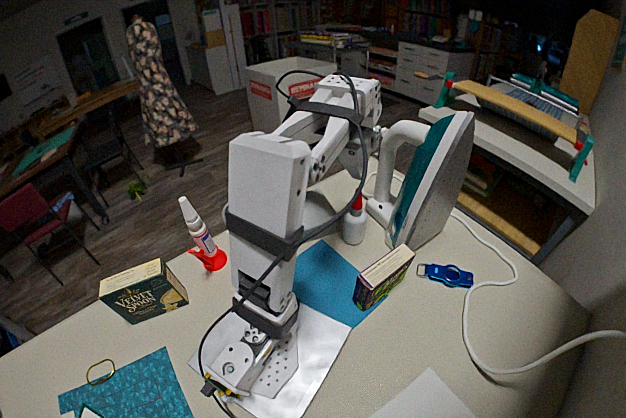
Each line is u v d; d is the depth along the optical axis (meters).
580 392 0.160
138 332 0.307
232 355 0.216
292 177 0.146
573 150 0.744
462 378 0.246
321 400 0.249
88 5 2.527
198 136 2.744
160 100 1.663
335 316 0.330
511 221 0.937
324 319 0.313
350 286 0.363
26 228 1.751
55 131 3.359
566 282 0.450
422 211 0.309
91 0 2.505
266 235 0.168
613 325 0.179
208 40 3.222
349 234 0.401
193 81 4.825
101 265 1.442
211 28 3.140
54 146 1.326
